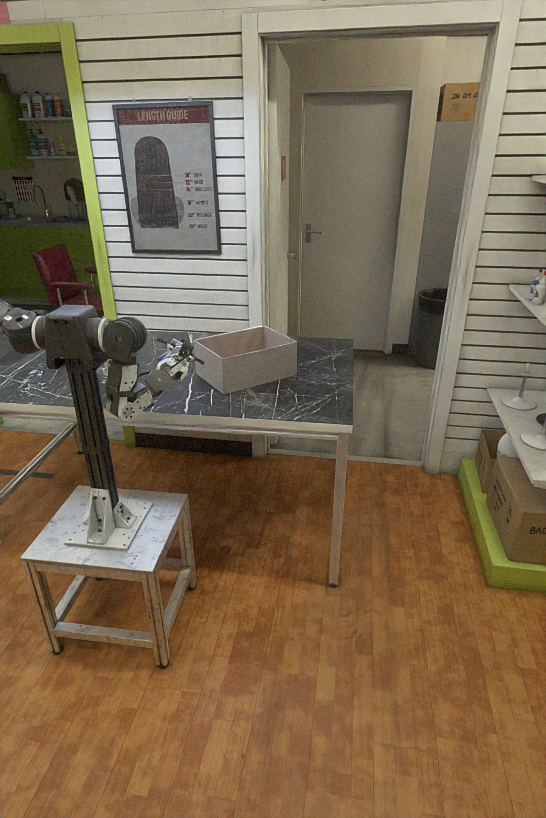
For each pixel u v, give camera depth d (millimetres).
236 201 2403
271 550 2343
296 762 1536
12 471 2934
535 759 1538
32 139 5781
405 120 3758
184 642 1911
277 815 1415
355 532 2447
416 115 3684
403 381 4007
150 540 1718
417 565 2251
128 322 1414
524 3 1902
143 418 1880
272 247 2613
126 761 1542
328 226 4190
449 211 4013
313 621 1991
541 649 1872
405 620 1991
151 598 1661
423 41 3482
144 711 1679
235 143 2290
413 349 4574
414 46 3503
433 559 2283
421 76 3573
